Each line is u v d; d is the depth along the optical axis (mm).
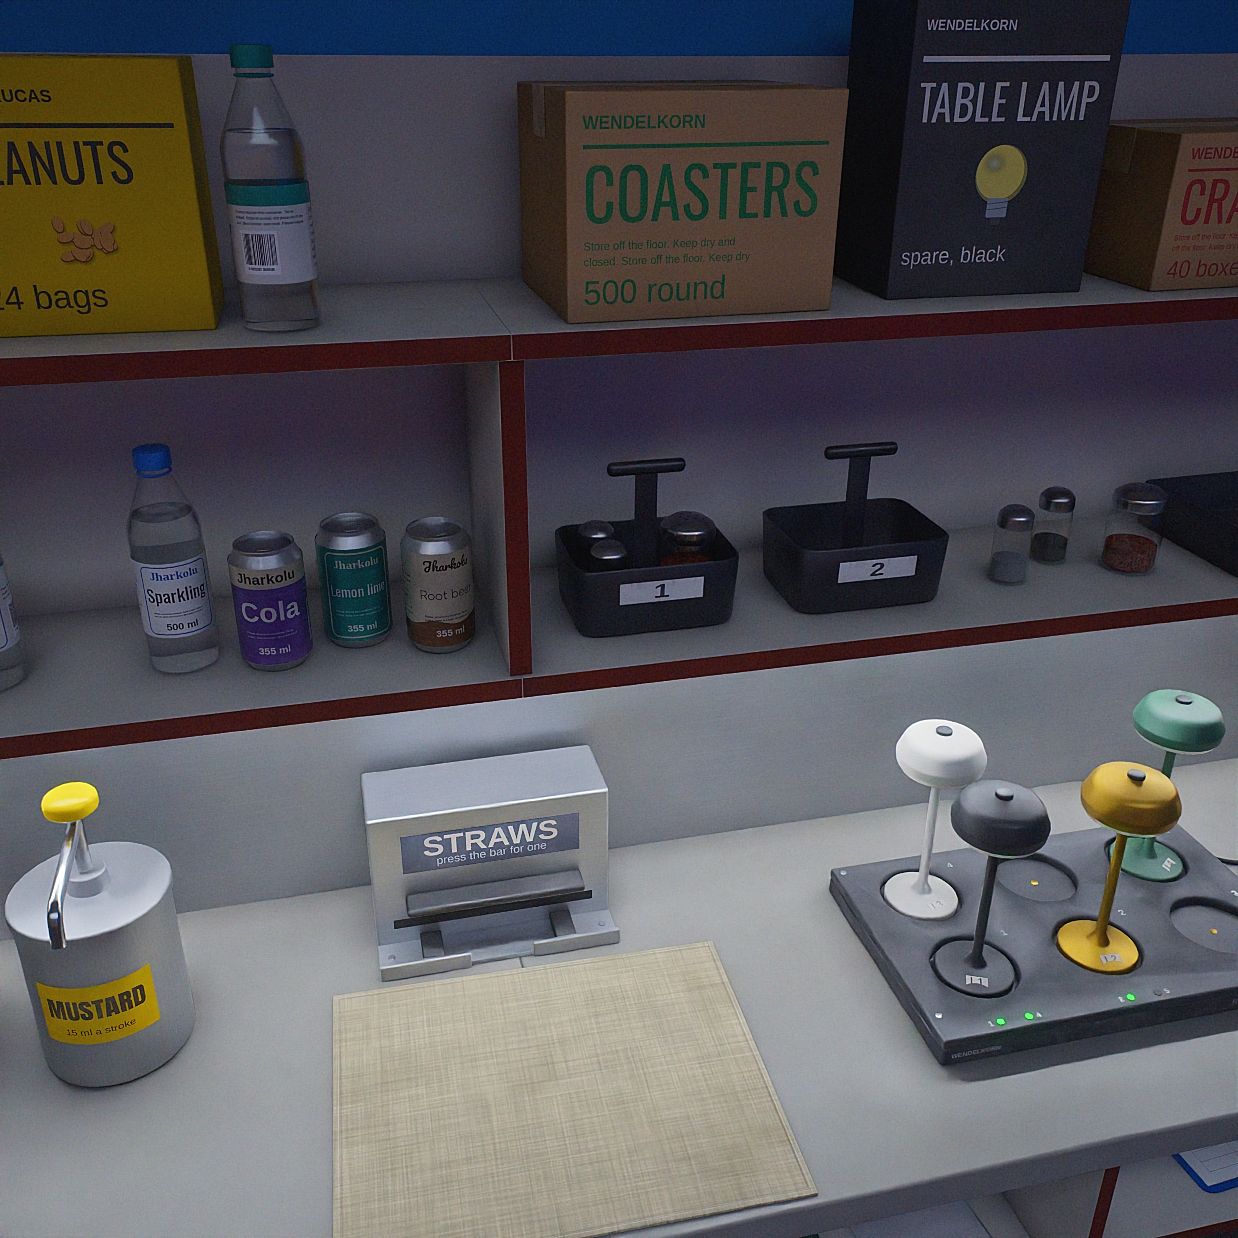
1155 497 1301
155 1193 1083
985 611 1252
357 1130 1140
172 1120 1154
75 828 1122
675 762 1503
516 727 1425
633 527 1281
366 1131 1139
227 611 1242
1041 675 1587
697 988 1310
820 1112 1165
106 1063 1174
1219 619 1620
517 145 1153
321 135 1109
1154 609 1267
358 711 1091
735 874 1492
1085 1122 1158
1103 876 1440
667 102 956
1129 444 1470
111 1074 1181
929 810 1355
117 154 914
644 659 1152
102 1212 1066
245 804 1381
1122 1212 1299
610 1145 1125
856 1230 1347
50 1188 1087
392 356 963
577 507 1328
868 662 1510
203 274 963
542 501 1315
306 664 1139
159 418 1180
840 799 1594
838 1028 1263
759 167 996
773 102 977
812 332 1042
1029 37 1035
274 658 1111
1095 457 1466
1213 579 1329
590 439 1298
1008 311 1079
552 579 1320
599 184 969
